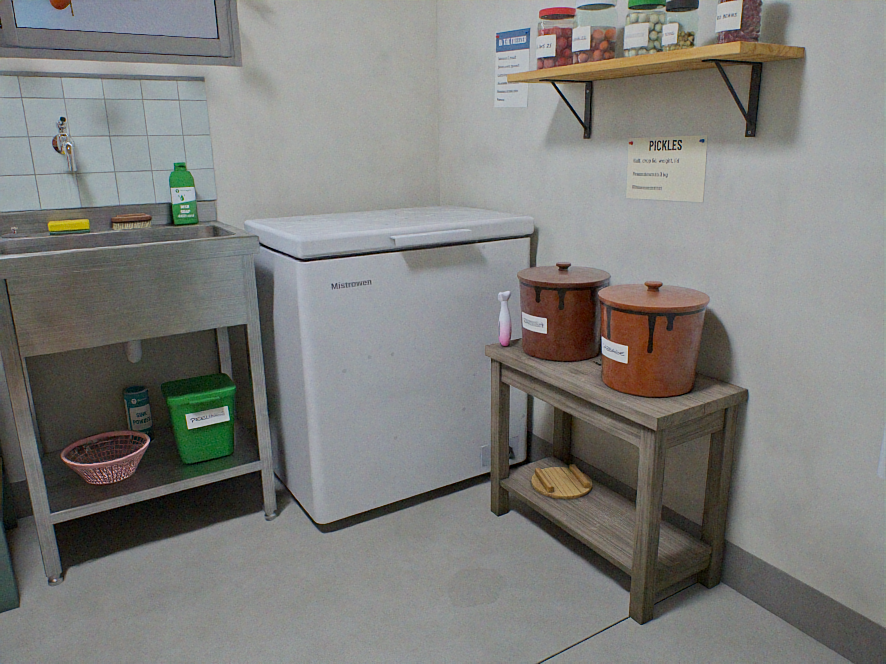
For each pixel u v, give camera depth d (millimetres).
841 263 1335
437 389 2015
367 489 1963
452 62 2360
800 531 1501
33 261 1529
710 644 1499
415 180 2498
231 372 2230
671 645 1498
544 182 2047
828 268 1358
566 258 2016
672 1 1394
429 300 1931
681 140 1606
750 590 1635
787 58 1334
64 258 1560
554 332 1736
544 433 2242
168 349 2168
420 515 2030
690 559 1611
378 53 2316
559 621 1577
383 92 2357
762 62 1408
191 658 1482
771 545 1570
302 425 1883
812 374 1421
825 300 1373
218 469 1902
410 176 2483
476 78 2256
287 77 2175
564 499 1873
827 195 1337
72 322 1603
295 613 1618
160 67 1979
